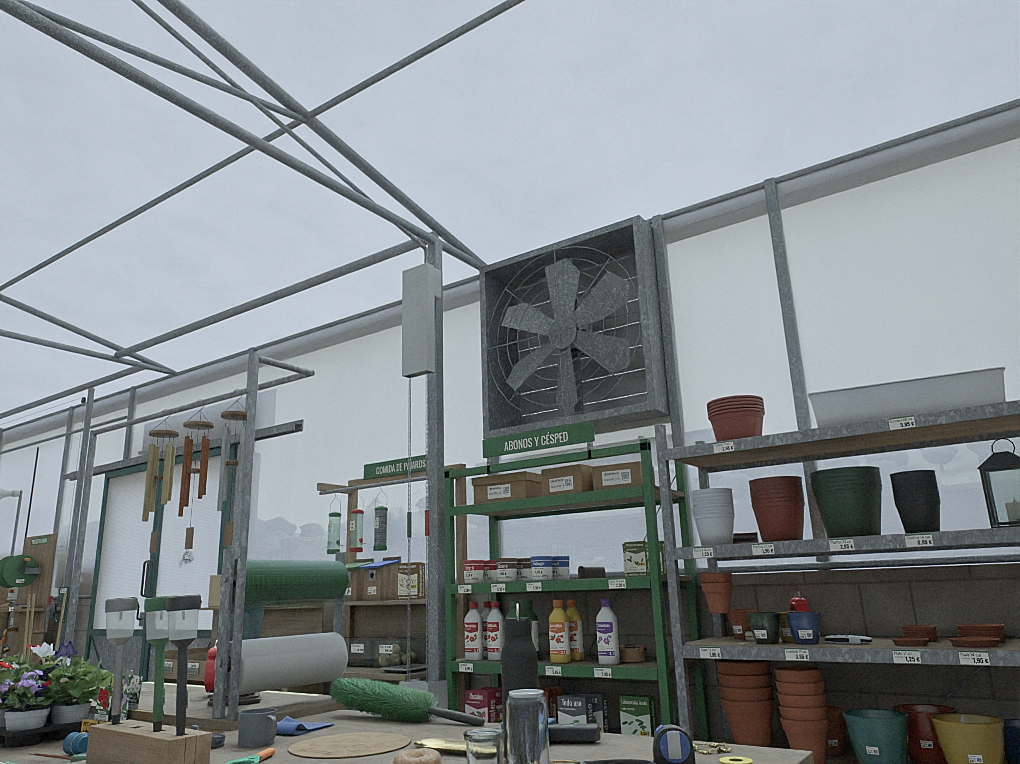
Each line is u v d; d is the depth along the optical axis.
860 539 2.429
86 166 3.806
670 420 3.534
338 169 3.667
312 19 2.895
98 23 2.979
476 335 4.345
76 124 3.523
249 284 4.765
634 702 2.990
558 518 3.779
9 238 4.490
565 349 3.827
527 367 3.945
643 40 2.847
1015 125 2.943
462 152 3.498
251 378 2.146
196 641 5.045
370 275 4.547
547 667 3.076
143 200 4.029
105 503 6.087
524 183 3.664
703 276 3.588
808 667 2.631
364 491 4.615
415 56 2.967
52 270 4.797
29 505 6.876
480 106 3.222
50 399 6.876
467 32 2.849
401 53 3.003
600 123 3.258
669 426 3.531
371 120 3.355
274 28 2.945
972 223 2.961
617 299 3.736
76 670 2.094
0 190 4.053
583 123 3.266
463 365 4.355
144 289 4.928
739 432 2.850
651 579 2.897
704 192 3.616
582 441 3.196
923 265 3.033
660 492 2.863
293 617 4.390
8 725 1.978
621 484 3.165
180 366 6.041
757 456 3.013
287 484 5.050
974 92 2.949
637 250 3.632
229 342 5.563
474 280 4.440
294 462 5.056
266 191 3.868
